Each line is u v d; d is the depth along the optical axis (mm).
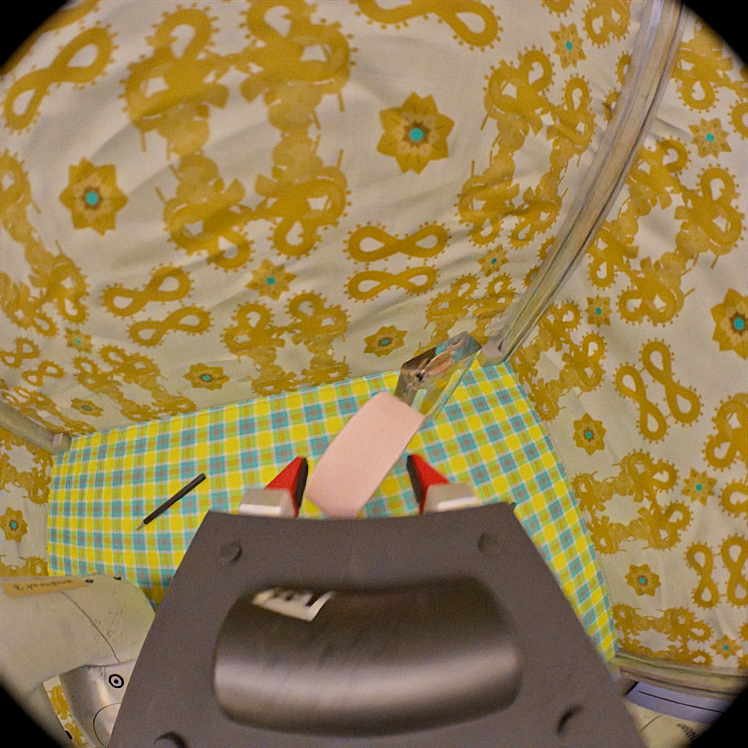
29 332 106
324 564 51
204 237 142
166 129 73
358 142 121
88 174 64
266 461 291
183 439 292
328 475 94
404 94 97
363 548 57
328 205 155
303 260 188
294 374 314
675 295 125
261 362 276
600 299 213
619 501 206
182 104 65
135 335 180
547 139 125
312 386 350
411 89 94
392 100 100
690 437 123
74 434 251
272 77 72
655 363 160
